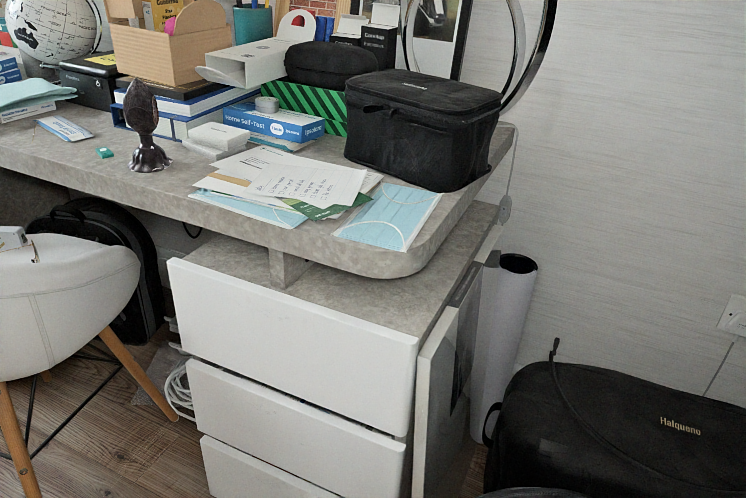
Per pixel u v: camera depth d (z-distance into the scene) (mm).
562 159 1094
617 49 962
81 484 1185
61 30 1055
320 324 733
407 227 686
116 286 986
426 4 1036
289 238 685
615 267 1150
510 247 1234
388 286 807
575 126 1054
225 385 896
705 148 974
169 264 811
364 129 817
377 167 828
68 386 1427
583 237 1150
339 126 953
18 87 1038
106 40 1456
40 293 824
